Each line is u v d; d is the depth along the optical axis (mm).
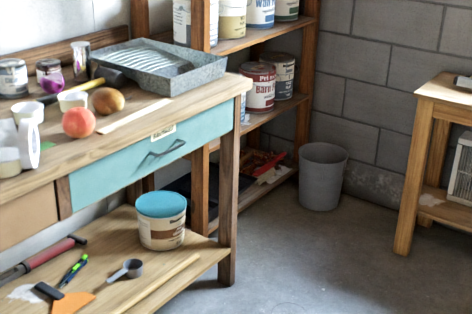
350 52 2830
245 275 2477
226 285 2406
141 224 2265
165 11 2501
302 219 2881
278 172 3049
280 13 2720
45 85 1821
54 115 1715
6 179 1368
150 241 2273
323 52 2913
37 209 1471
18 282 2095
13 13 1918
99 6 2202
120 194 2583
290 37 2991
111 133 1614
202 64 2115
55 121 1676
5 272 2091
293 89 3084
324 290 2404
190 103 1831
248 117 2696
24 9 1947
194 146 1942
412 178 2477
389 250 2668
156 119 1710
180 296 2345
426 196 2668
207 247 2318
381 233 2790
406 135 2811
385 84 2784
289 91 2912
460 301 2367
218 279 2422
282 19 2732
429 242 2734
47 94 1865
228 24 2390
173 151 1858
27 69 1992
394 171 2911
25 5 1946
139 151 1725
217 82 2013
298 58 3004
